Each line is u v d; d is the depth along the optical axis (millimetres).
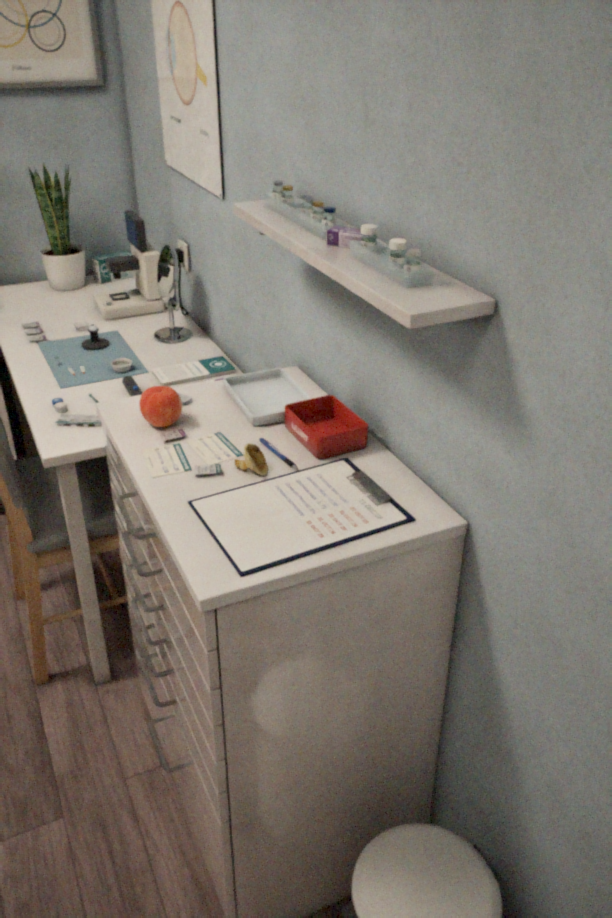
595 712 1128
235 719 1306
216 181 2058
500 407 1174
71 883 1747
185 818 1878
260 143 1771
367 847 1428
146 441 1543
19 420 3024
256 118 1761
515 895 1454
